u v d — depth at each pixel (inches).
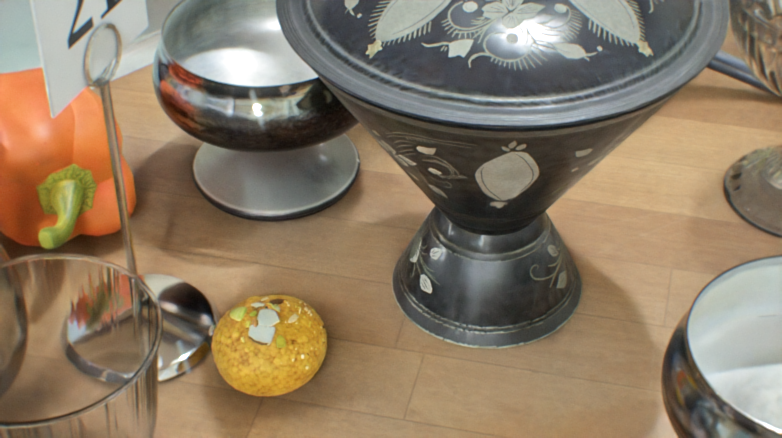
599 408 24.73
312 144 26.95
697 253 27.80
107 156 26.97
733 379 22.96
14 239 27.52
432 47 21.34
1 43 32.64
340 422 24.50
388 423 24.48
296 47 22.12
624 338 26.03
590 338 26.03
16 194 26.46
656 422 24.48
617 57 21.38
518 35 21.31
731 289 23.08
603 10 21.77
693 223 28.48
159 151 30.32
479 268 25.48
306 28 22.53
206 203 29.00
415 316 26.27
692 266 27.51
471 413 24.65
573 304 26.51
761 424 19.89
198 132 26.88
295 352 24.18
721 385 22.83
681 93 31.89
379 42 21.64
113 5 22.51
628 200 29.04
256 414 24.65
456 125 20.90
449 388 25.10
